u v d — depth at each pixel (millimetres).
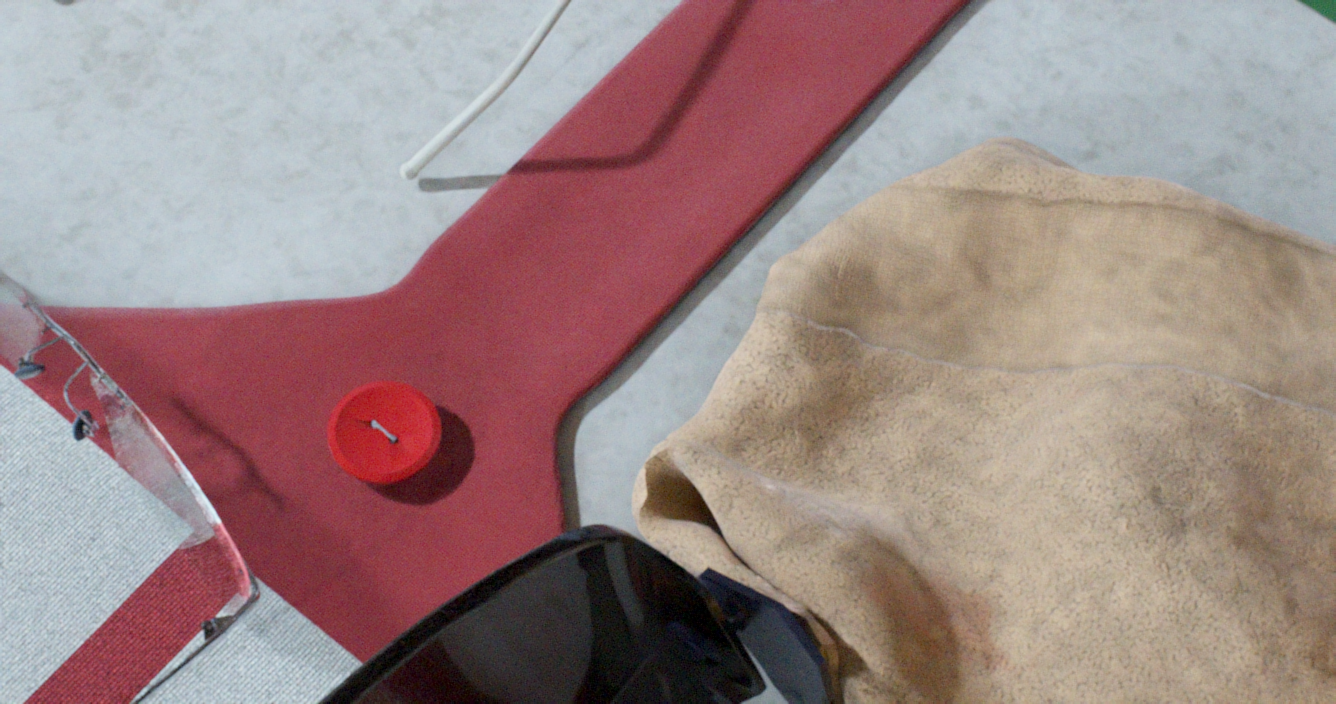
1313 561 583
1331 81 668
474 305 639
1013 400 615
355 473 611
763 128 661
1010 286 633
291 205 655
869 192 654
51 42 680
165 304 643
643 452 622
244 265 647
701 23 675
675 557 570
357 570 607
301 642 599
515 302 639
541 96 669
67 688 594
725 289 642
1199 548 570
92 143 665
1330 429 602
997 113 665
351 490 616
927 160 659
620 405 628
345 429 617
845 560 563
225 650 598
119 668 596
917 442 609
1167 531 572
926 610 570
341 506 615
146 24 682
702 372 632
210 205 656
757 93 666
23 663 597
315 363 631
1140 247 628
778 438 605
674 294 638
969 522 593
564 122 662
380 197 656
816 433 608
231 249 650
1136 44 674
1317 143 660
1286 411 603
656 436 624
